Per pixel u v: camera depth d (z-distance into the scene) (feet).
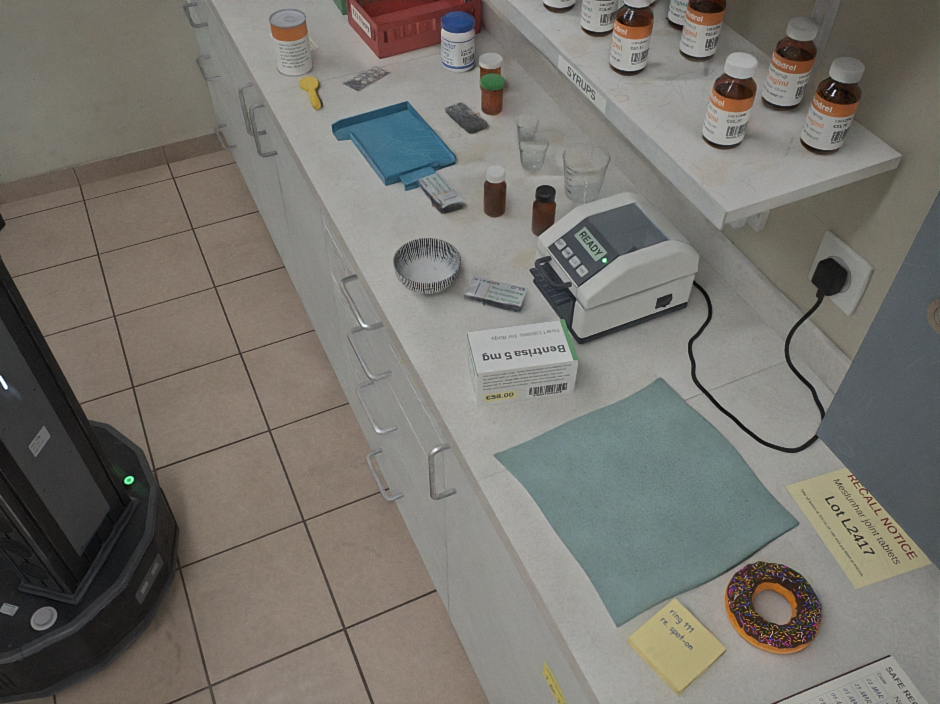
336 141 5.288
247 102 7.108
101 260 8.946
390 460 6.128
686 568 3.353
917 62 3.063
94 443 5.429
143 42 9.021
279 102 5.576
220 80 8.347
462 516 4.540
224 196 9.655
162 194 9.679
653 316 4.228
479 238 4.682
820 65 3.477
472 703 5.930
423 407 4.601
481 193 4.944
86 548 5.566
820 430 2.719
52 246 9.093
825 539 3.452
